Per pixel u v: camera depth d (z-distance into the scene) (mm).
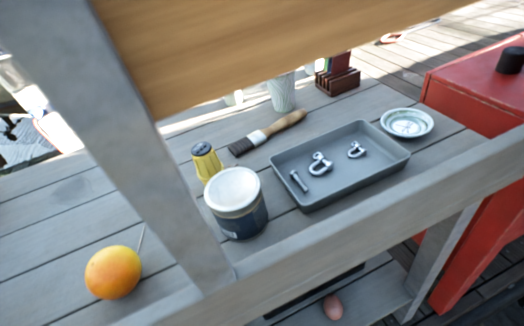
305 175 527
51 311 422
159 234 219
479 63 719
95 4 136
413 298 867
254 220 421
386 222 374
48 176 683
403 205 363
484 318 1074
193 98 184
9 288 466
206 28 162
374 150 542
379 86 708
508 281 1080
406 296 874
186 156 642
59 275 467
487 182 432
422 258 737
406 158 470
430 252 695
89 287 376
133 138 163
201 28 161
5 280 482
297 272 359
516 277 1085
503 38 2434
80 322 401
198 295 307
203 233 239
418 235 1058
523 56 629
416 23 219
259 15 169
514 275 1091
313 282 399
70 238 522
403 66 2396
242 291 331
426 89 763
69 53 127
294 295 401
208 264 270
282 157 546
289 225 456
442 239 634
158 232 217
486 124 645
